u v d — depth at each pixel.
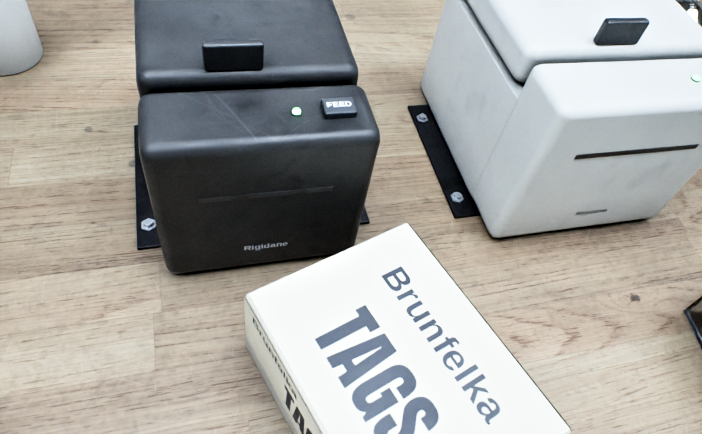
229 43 0.323
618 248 0.481
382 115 0.537
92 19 0.555
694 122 0.391
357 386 0.297
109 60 0.523
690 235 0.504
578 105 0.353
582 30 0.399
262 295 0.321
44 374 0.344
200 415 0.344
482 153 0.453
